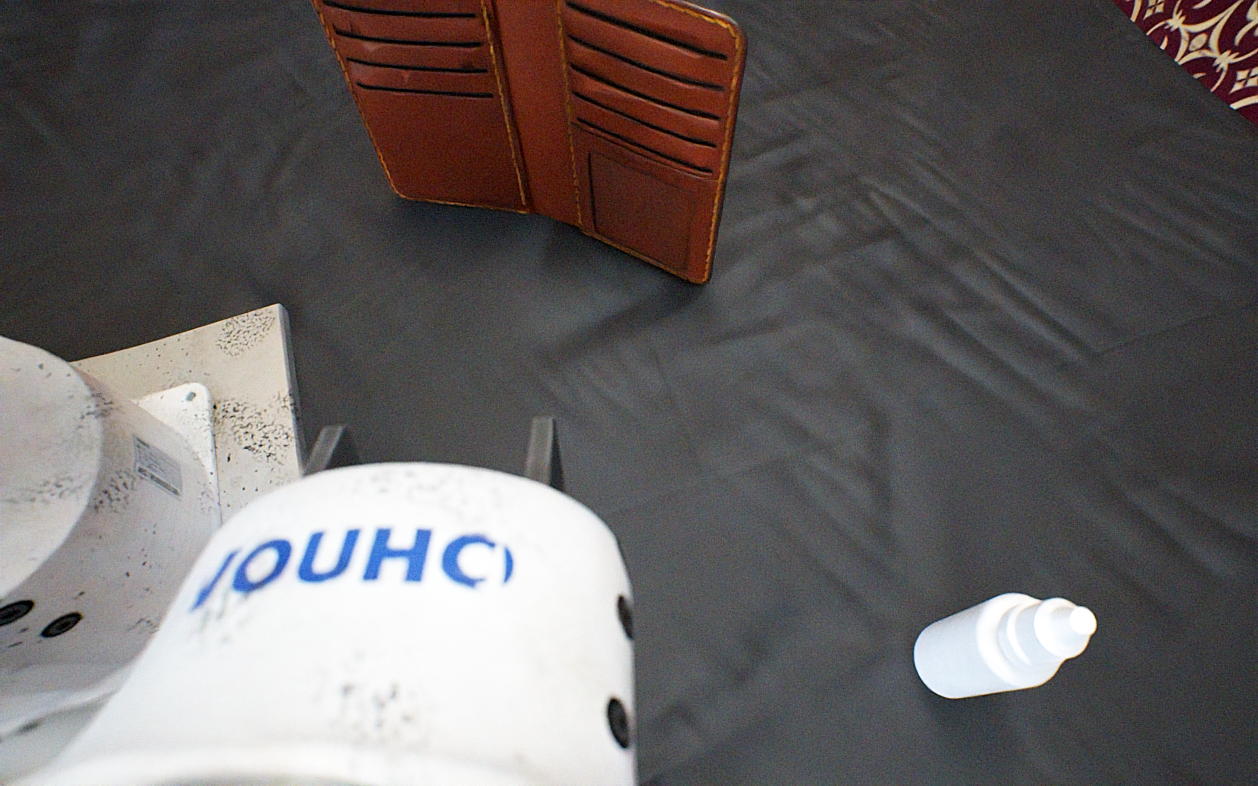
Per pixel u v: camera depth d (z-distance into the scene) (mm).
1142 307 356
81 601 225
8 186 380
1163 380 338
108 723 81
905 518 307
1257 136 404
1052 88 426
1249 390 336
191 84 419
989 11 457
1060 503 310
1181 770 266
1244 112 411
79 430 227
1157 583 295
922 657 272
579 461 316
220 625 86
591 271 361
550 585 96
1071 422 327
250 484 299
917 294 357
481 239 369
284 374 321
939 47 440
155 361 324
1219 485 314
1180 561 299
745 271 362
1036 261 367
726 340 344
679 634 285
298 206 378
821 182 388
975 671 233
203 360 324
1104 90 425
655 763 265
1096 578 296
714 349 342
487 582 92
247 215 376
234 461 303
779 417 327
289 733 72
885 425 326
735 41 230
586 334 345
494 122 317
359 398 329
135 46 430
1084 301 357
